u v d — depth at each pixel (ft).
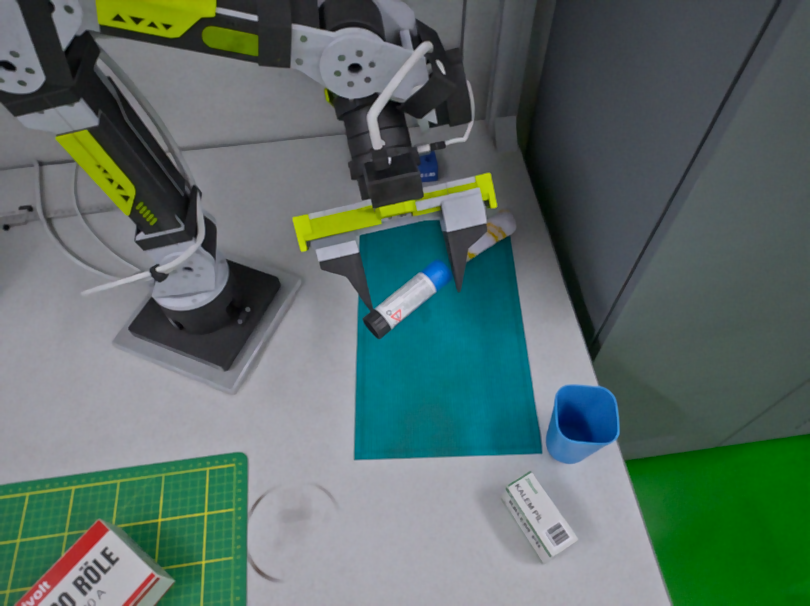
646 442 4.089
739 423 4.056
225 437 2.261
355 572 2.005
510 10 2.520
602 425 2.073
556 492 2.141
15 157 3.015
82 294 2.145
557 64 2.739
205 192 2.930
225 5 1.361
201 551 2.038
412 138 3.120
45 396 2.358
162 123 1.821
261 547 2.050
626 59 2.058
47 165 3.039
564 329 2.499
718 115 1.605
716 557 4.378
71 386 2.380
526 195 2.900
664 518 4.528
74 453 2.233
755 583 4.283
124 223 2.829
